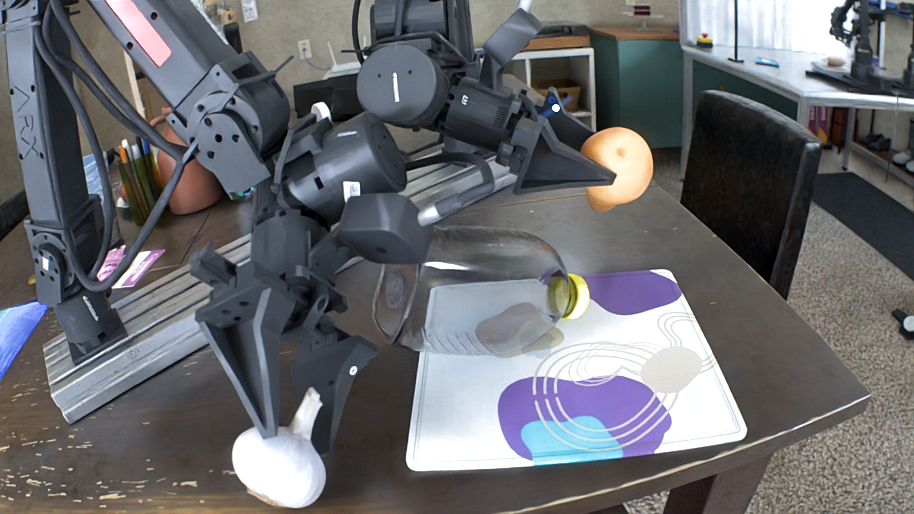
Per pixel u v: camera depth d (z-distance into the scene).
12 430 0.418
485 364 0.456
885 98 1.693
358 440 0.400
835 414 0.353
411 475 0.367
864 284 1.932
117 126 3.557
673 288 0.518
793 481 1.234
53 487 0.357
